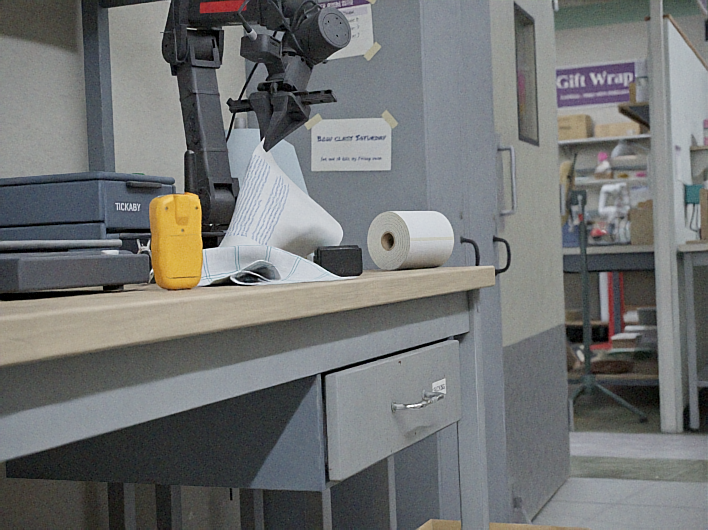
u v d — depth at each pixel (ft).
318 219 5.197
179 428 4.553
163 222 3.907
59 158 6.900
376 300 4.592
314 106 8.915
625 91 35.943
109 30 7.428
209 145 6.077
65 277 3.696
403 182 8.656
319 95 5.310
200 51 6.146
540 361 13.324
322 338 4.335
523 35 13.624
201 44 6.144
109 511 7.002
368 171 8.761
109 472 4.683
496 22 11.799
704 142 20.644
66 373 2.882
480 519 6.113
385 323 4.952
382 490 7.981
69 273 3.716
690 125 20.659
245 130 7.177
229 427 4.467
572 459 16.279
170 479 4.575
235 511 8.774
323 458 4.348
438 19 8.970
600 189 36.355
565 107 36.667
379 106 8.712
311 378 4.328
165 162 8.004
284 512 9.114
